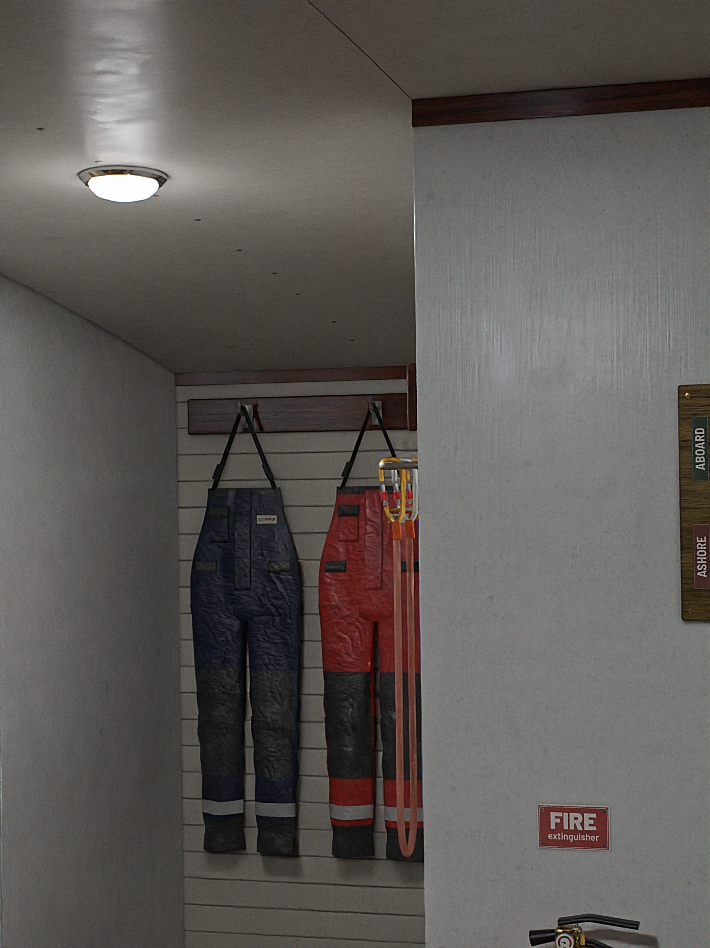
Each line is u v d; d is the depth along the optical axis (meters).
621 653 2.485
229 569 4.815
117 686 4.516
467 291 2.543
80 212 3.349
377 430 4.791
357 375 4.807
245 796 4.899
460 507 2.546
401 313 4.233
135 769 4.623
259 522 4.801
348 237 3.542
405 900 4.780
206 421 4.907
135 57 2.312
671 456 2.467
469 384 2.542
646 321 2.476
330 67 2.377
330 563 4.742
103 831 4.415
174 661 4.908
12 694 3.940
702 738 2.456
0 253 3.718
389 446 4.706
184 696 4.946
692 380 2.459
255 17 2.126
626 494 2.483
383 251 3.659
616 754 2.487
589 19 2.157
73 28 2.163
